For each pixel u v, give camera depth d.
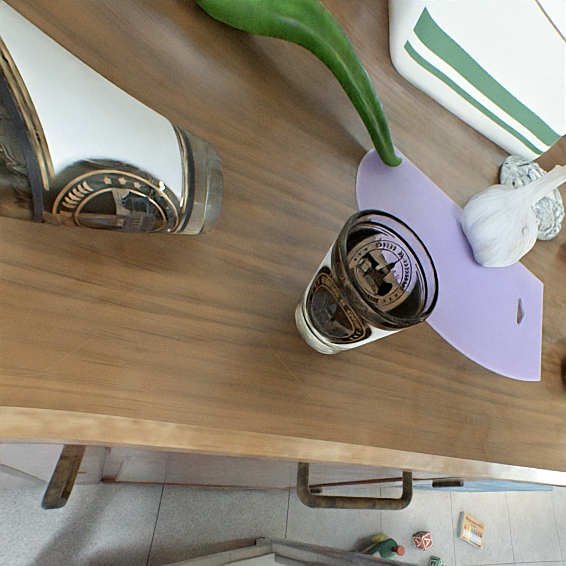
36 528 0.792
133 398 0.140
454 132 0.333
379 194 0.250
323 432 0.179
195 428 0.150
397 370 0.217
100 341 0.140
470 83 0.317
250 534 0.993
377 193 0.249
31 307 0.132
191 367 0.154
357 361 0.203
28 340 0.129
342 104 0.257
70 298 0.139
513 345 0.287
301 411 0.176
